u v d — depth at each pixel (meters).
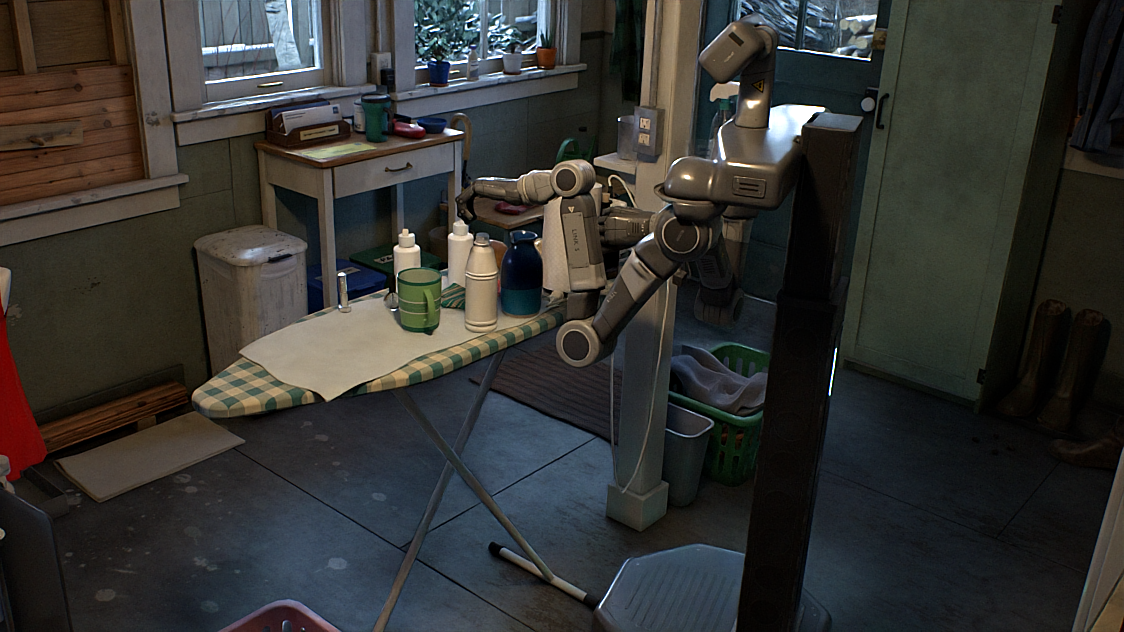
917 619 2.707
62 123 3.090
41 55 3.068
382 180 3.619
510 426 3.586
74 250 3.246
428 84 4.212
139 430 3.462
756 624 2.202
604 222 2.105
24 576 1.645
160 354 3.582
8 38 2.986
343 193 3.504
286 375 1.907
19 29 2.962
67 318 3.290
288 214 3.829
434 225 4.420
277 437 3.462
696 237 1.755
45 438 3.221
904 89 3.620
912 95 3.608
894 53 3.602
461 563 2.863
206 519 3.014
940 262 3.706
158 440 3.406
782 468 2.051
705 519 3.102
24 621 1.699
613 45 4.753
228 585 2.741
